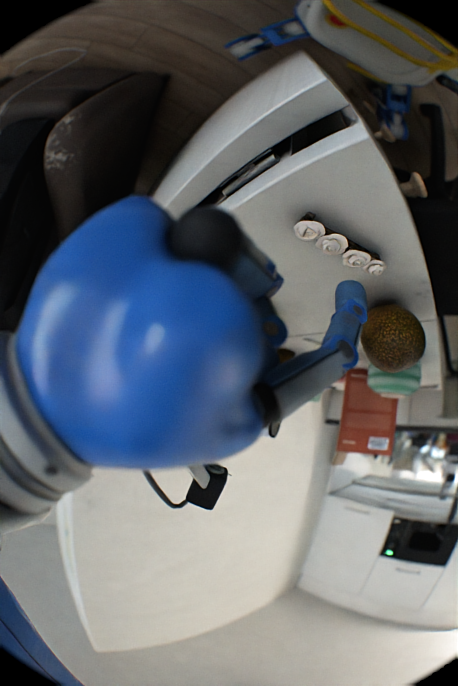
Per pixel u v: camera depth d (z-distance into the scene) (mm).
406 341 189
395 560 975
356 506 1420
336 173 109
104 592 534
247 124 115
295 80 93
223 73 357
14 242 297
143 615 598
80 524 577
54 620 379
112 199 567
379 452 473
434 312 220
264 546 1174
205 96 452
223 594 930
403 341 190
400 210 117
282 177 124
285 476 1314
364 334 229
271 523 1220
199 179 168
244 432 66
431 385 575
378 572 1009
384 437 479
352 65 157
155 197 341
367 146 82
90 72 204
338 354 99
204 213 50
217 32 189
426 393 1153
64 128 196
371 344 217
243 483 1092
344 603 1025
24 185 244
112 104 238
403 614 604
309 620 916
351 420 520
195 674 334
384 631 538
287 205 147
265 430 332
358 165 97
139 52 234
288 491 1333
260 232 182
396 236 141
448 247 343
